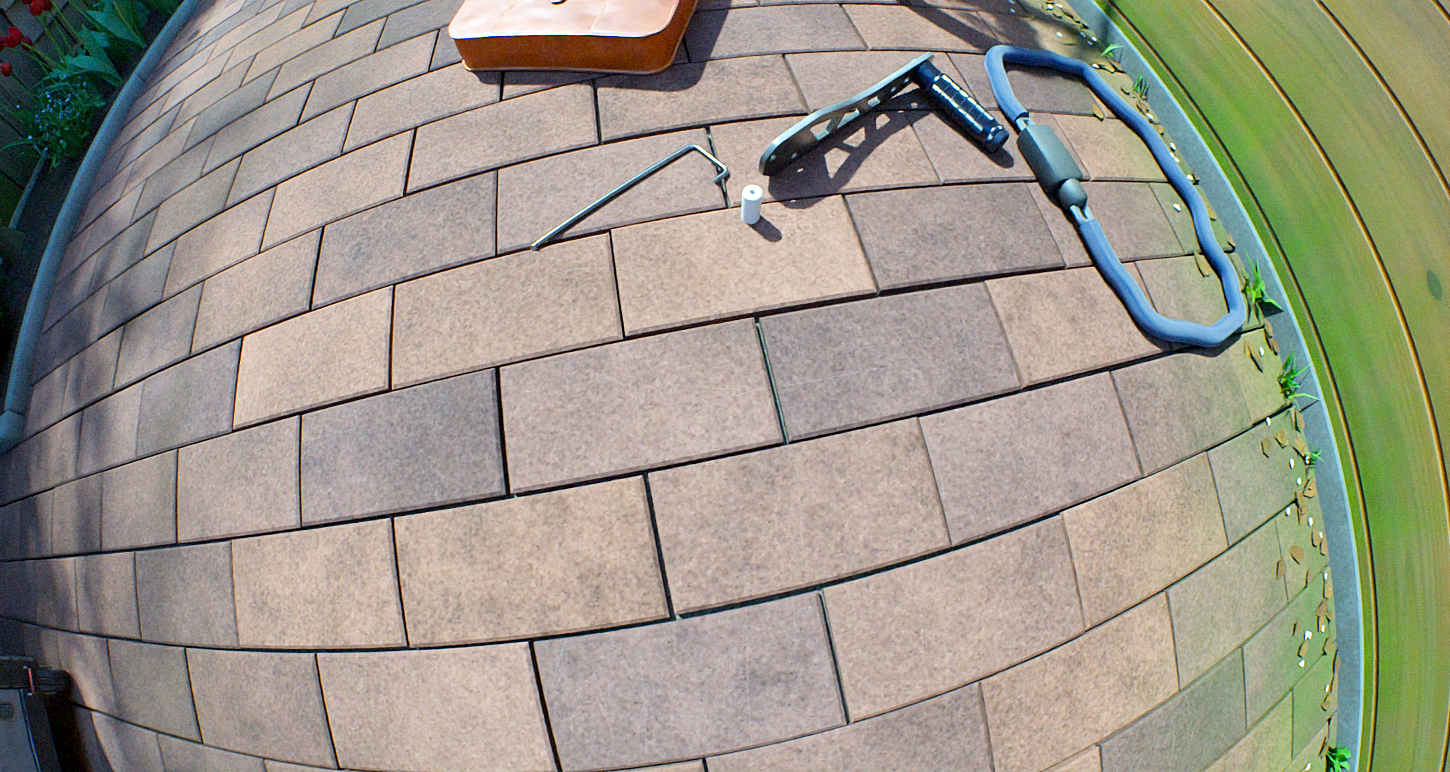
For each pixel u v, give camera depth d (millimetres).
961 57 523
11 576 274
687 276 421
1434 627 167
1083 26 582
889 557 359
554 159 457
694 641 341
